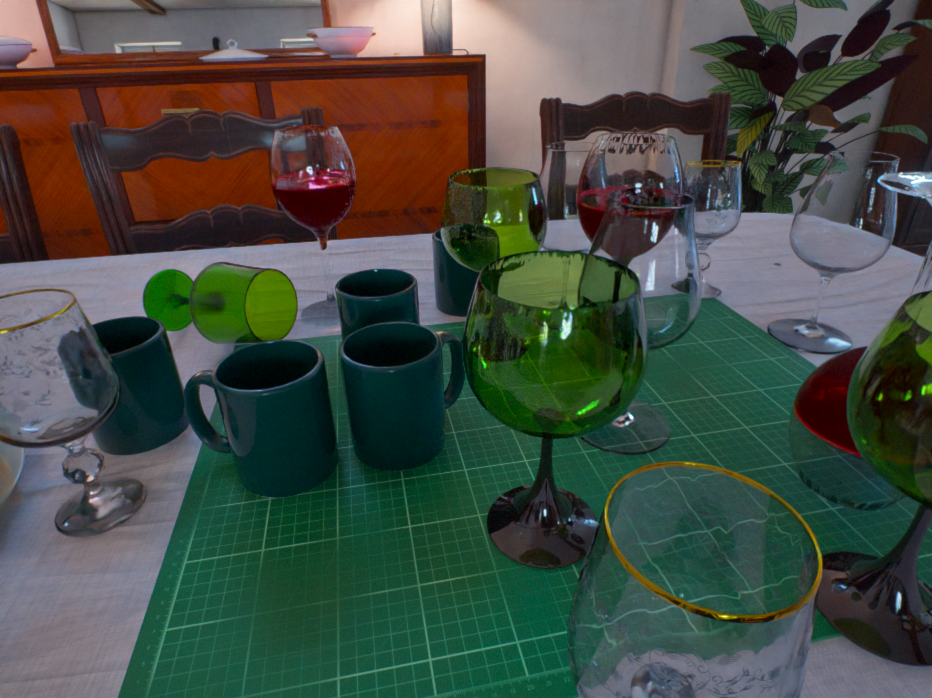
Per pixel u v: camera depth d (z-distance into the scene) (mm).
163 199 1925
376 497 421
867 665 304
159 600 345
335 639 321
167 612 338
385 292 589
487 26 2244
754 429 485
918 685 294
